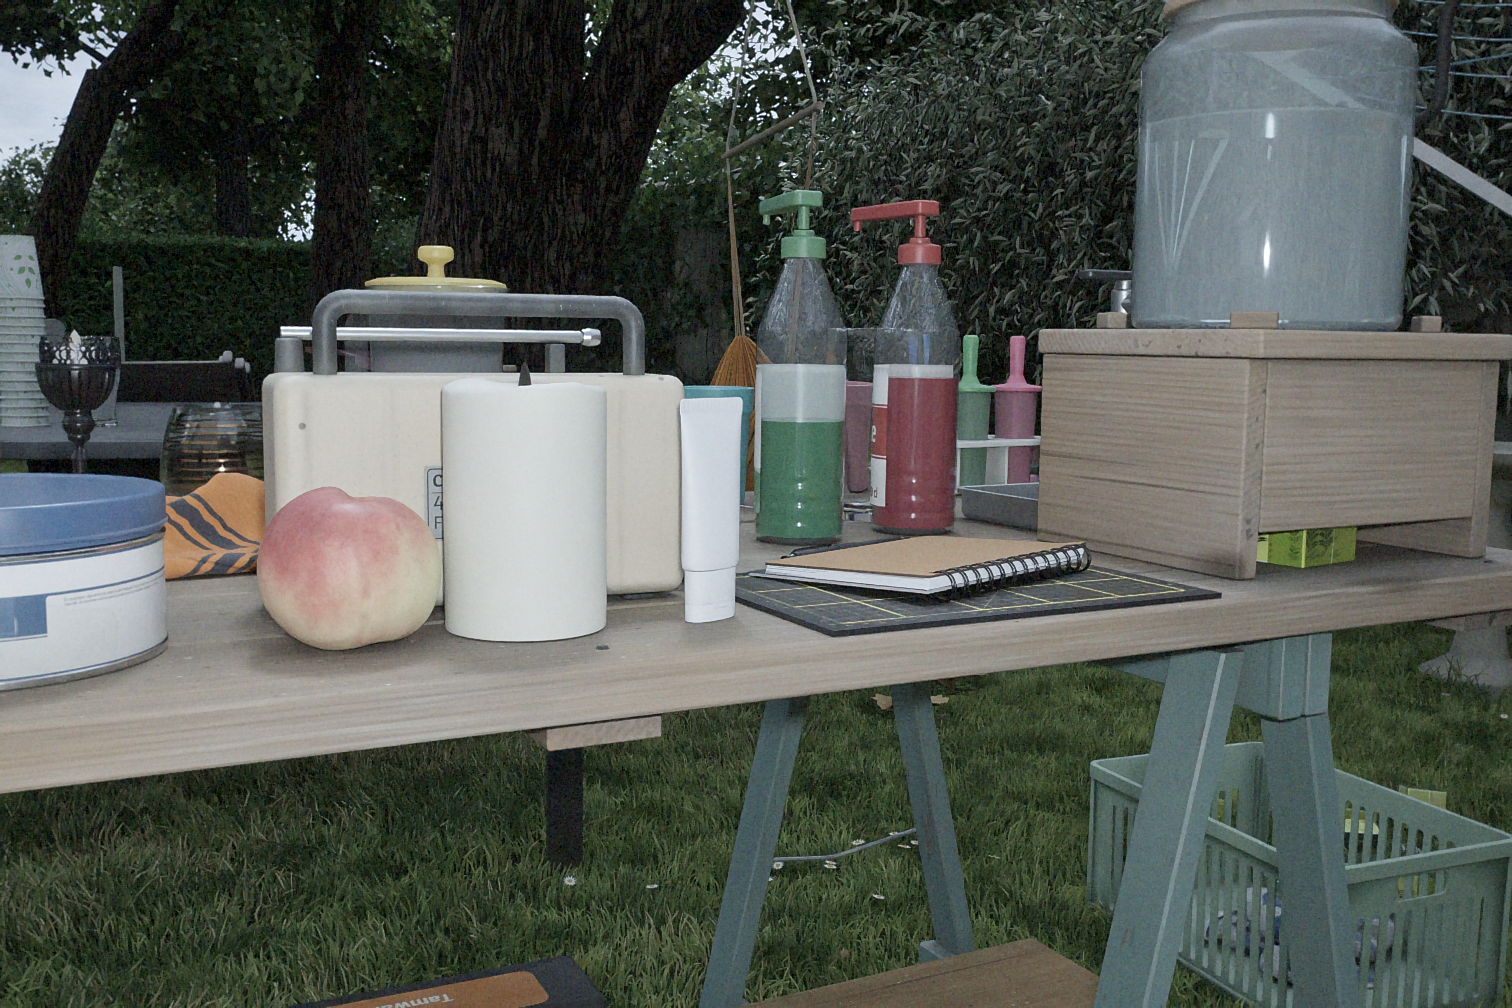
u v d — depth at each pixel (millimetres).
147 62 11904
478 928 2148
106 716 556
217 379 3448
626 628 736
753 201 9702
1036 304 6780
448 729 621
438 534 759
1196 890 2405
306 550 643
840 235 8008
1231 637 843
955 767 3020
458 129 6053
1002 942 2118
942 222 7446
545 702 641
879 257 8295
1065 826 2634
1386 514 970
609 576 802
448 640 701
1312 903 1003
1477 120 4280
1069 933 2199
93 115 11622
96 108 11634
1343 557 992
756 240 9465
